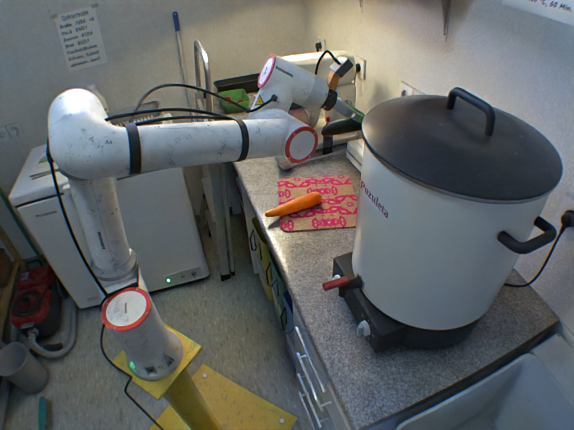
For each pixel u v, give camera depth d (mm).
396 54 1176
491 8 732
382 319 694
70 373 1568
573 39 560
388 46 1206
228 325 1807
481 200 445
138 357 759
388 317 696
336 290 878
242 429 1378
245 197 1716
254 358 1658
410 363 713
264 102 755
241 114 1691
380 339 676
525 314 775
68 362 1616
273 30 1829
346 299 810
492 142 497
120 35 1578
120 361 847
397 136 539
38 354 1639
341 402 669
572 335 715
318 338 776
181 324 1815
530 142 508
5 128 1598
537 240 455
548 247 762
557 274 747
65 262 1620
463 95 537
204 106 1793
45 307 1653
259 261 1851
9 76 1468
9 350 1430
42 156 1530
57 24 1424
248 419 1413
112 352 1677
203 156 604
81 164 501
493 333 747
